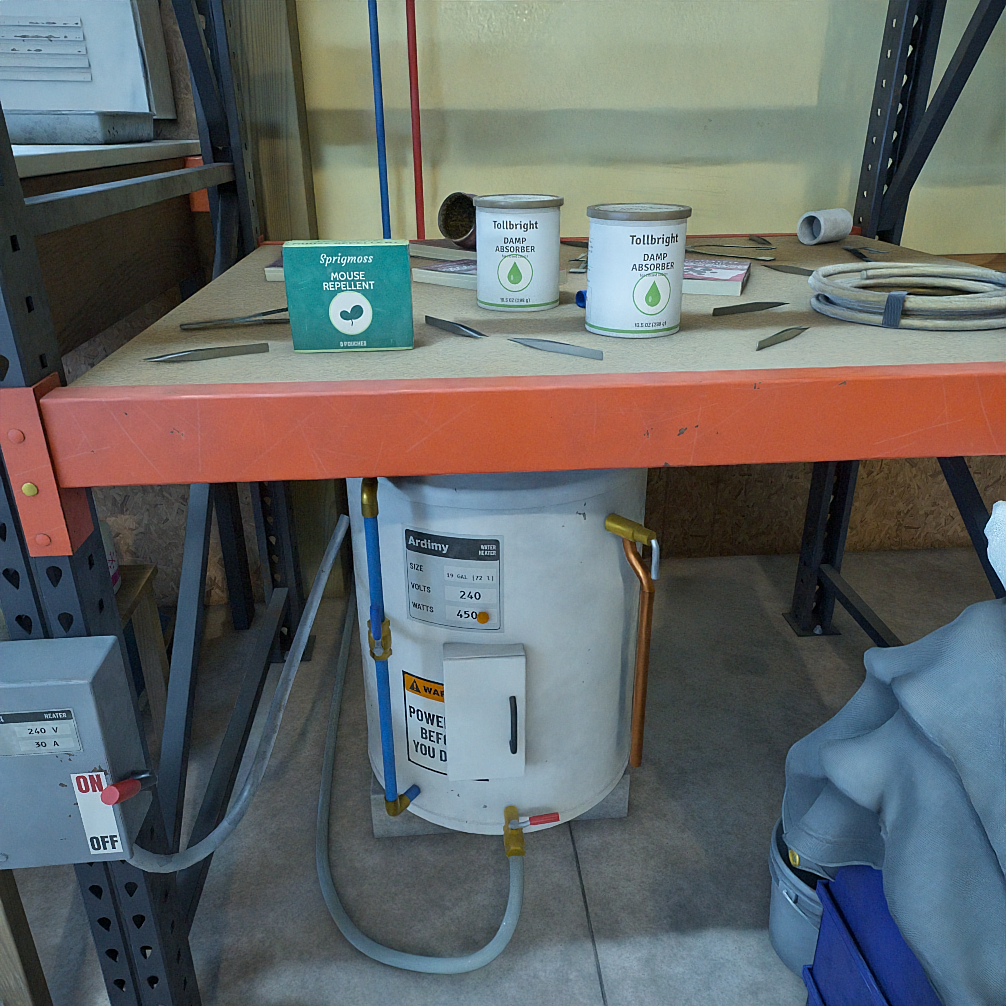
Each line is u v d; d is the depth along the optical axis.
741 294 1.194
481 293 1.111
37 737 0.787
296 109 1.834
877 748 0.830
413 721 1.366
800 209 2.143
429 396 0.773
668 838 1.543
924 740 0.783
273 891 1.443
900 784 0.817
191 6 1.395
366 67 1.938
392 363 0.863
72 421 0.756
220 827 1.001
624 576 1.329
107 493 2.139
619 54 1.969
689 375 0.809
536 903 1.417
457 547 1.199
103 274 1.219
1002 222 2.199
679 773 1.695
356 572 1.390
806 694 1.927
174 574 2.245
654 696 1.921
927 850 0.777
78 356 1.997
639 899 1.424
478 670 1.228
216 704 1.905
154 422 0.762
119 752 0.838
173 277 1.539
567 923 1.382
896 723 0.820
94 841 0.842
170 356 0.861
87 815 0.828
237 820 1.017
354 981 1.293
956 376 0.807
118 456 0.772
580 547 1.230
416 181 1.958
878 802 0.824
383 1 1.889
